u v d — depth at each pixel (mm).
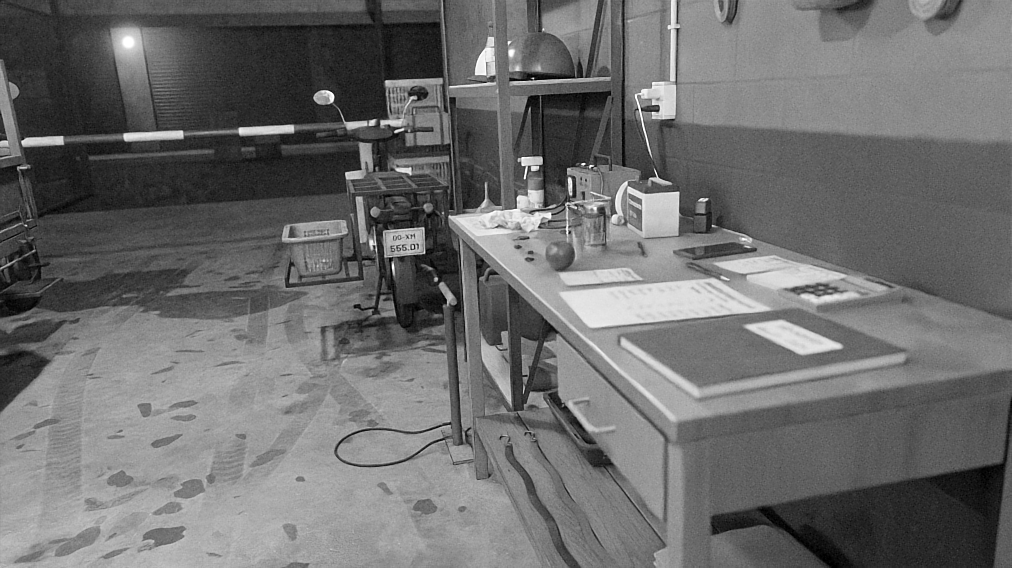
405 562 1988
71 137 4896
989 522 1181
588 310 1230
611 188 2019
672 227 1773
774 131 1615
